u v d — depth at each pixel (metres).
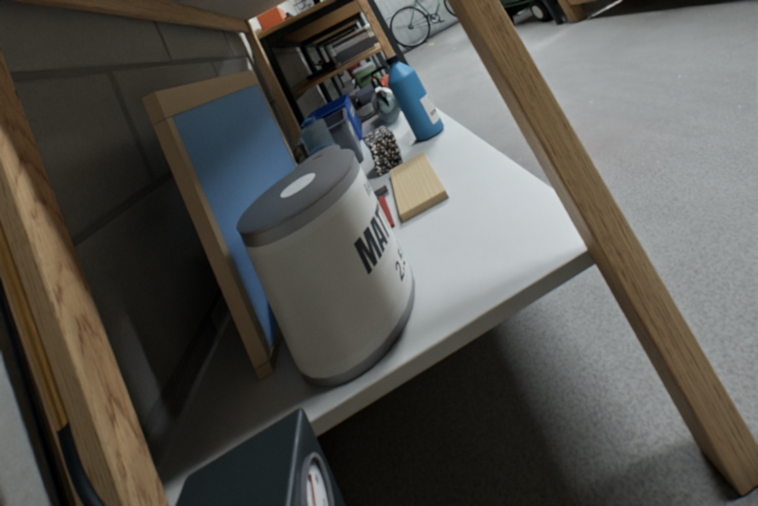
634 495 0.319
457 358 0.518
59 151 0.443
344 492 0.430
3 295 0.278
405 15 6.114
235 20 1.331
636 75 1.068
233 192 0.516
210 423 0.380
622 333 0.444
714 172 0.602
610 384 0.402
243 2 1.205
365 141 0.852
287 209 0.382
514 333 0.511
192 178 0.435
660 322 0.308
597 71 1.238
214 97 0.607
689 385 0.301
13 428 0.287
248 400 0.384
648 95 0.931
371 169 0.864
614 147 0.797
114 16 0.694
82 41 0.576
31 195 0.330
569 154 0.329
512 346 0.495
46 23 0.523
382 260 0.388
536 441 0.387
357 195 0.406
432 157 0.751
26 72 0.454
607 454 0.351
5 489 0.267
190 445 0.366
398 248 0.428
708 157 0.638
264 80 1.488
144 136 0.606
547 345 0.474
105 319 0.396
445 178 0.636
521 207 0.460
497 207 0.485
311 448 0.240
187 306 0.515
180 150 0.440
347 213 0.385
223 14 1.223
